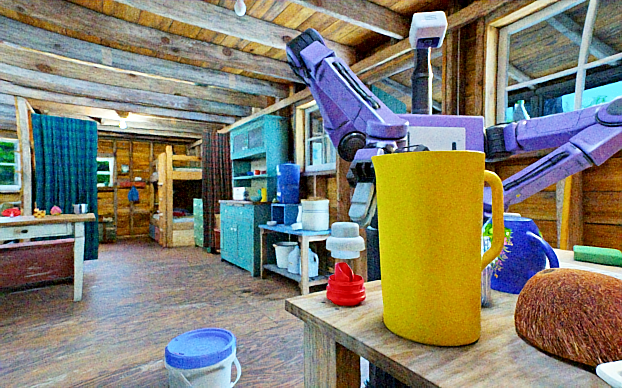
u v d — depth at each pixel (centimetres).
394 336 40.7
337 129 96.6
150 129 663.0
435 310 37.8
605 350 35.2
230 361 158.0
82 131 454.7
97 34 254.9
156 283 370.7
